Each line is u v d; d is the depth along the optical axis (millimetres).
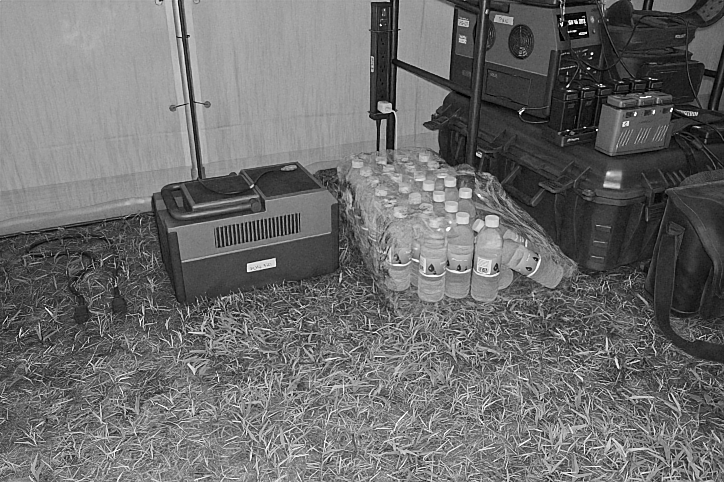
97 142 1788
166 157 1888
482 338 1343
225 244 1424
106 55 1704
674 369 1247
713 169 1527
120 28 1691
